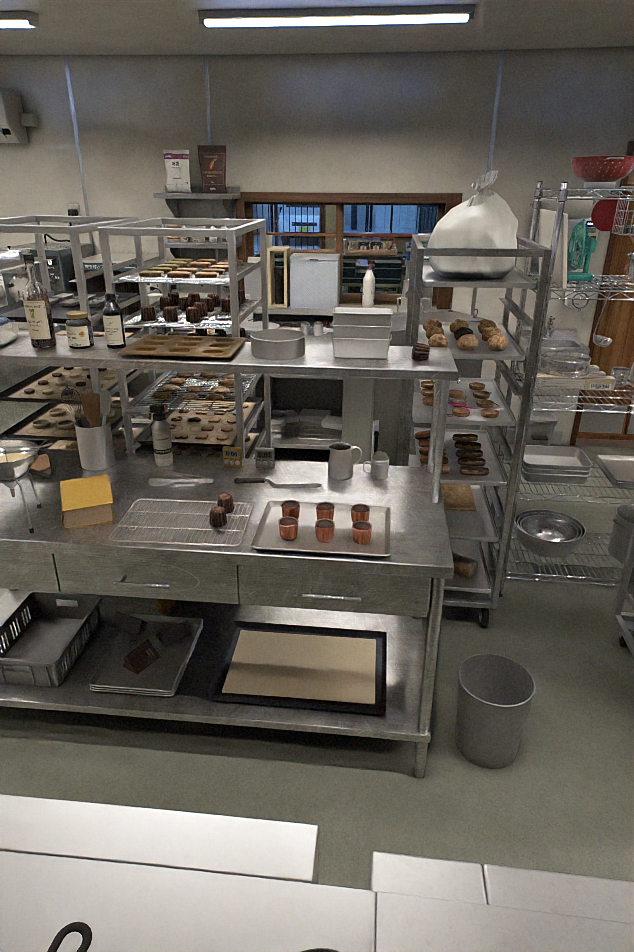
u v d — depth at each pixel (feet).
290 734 7.602
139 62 13.543
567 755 7.364
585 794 6.907
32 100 14.069
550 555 10.073
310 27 10.862
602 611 9.806
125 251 15.175
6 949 1.389
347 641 8.001
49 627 8.338
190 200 14.547
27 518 6.267
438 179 13.826
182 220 8.926
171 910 1.457
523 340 14.529
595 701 8.123
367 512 6.384
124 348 6.787
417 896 1.487
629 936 1.418
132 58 13.528
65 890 1.498
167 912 1.453
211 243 14.100
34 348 6.996
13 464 6.013
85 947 1.344
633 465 9.994
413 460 9.179
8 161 14.640
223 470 7.690
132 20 10.523
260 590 6.216
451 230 7.762
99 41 12.192
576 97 12.967
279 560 5.963
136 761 7.252
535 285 7.362
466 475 8.721
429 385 9.465
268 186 14.247
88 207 14.857
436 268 8.058
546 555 10.100
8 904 1.471
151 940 1.402
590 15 10.143
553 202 9.107
